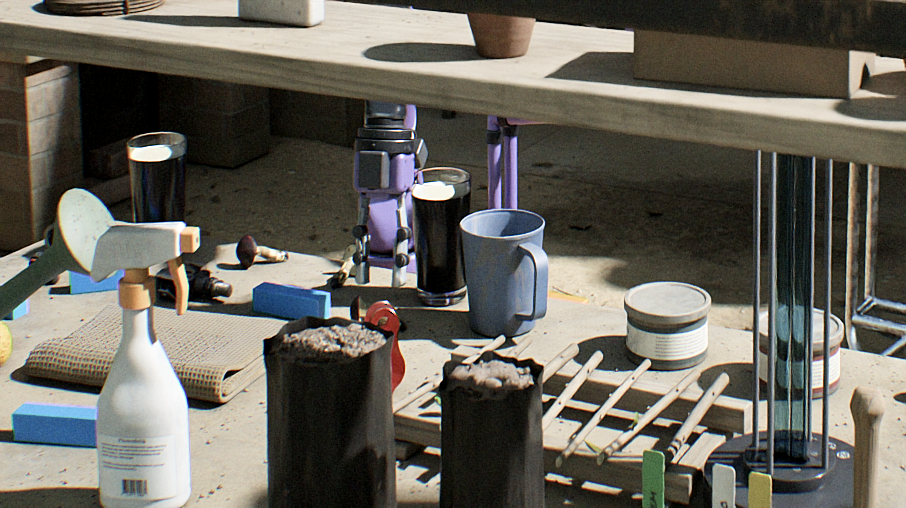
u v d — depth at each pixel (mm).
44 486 1538
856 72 1133
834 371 1746
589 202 5339
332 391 1338
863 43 1047
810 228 1488
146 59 1285
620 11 1113
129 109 5744
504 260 1864
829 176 1427
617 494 1532
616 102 1125
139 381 1472
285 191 5415
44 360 1756
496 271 1867
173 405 1478
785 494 1451
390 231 2303
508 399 1283
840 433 1658
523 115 1155
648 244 4948
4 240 4826
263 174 5602
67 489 1532
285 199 5330
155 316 1874
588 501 1518
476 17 1216
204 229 5044
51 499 1514
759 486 1246
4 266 2104
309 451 1346
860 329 4314
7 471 1566
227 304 1980
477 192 5426
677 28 1097
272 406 1362
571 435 1648
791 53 1124
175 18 1356
